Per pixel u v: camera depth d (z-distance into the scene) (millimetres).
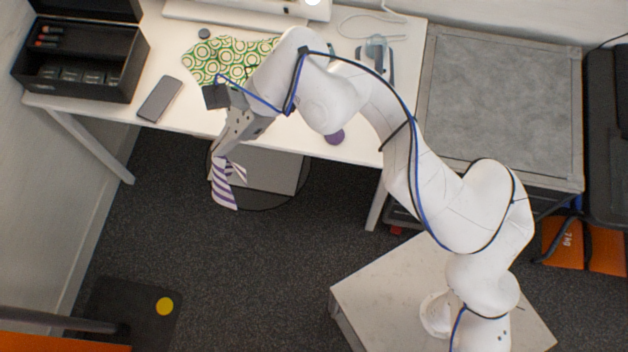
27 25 1360
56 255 1717
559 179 1246
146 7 1487
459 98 1345
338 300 1243
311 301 1866
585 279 1881
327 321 1836
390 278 1263
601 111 1333
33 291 1618
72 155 1705
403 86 1360
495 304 685
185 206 2024
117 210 2021
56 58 1410
